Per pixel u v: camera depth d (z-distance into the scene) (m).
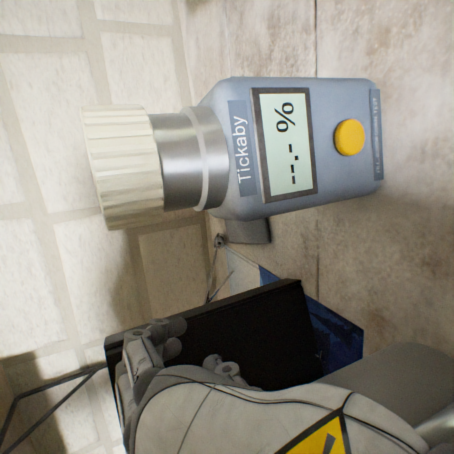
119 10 0.435
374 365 0.171
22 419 0.485
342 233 0.235
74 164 0.452
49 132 0.429
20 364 0.485
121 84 0.457
